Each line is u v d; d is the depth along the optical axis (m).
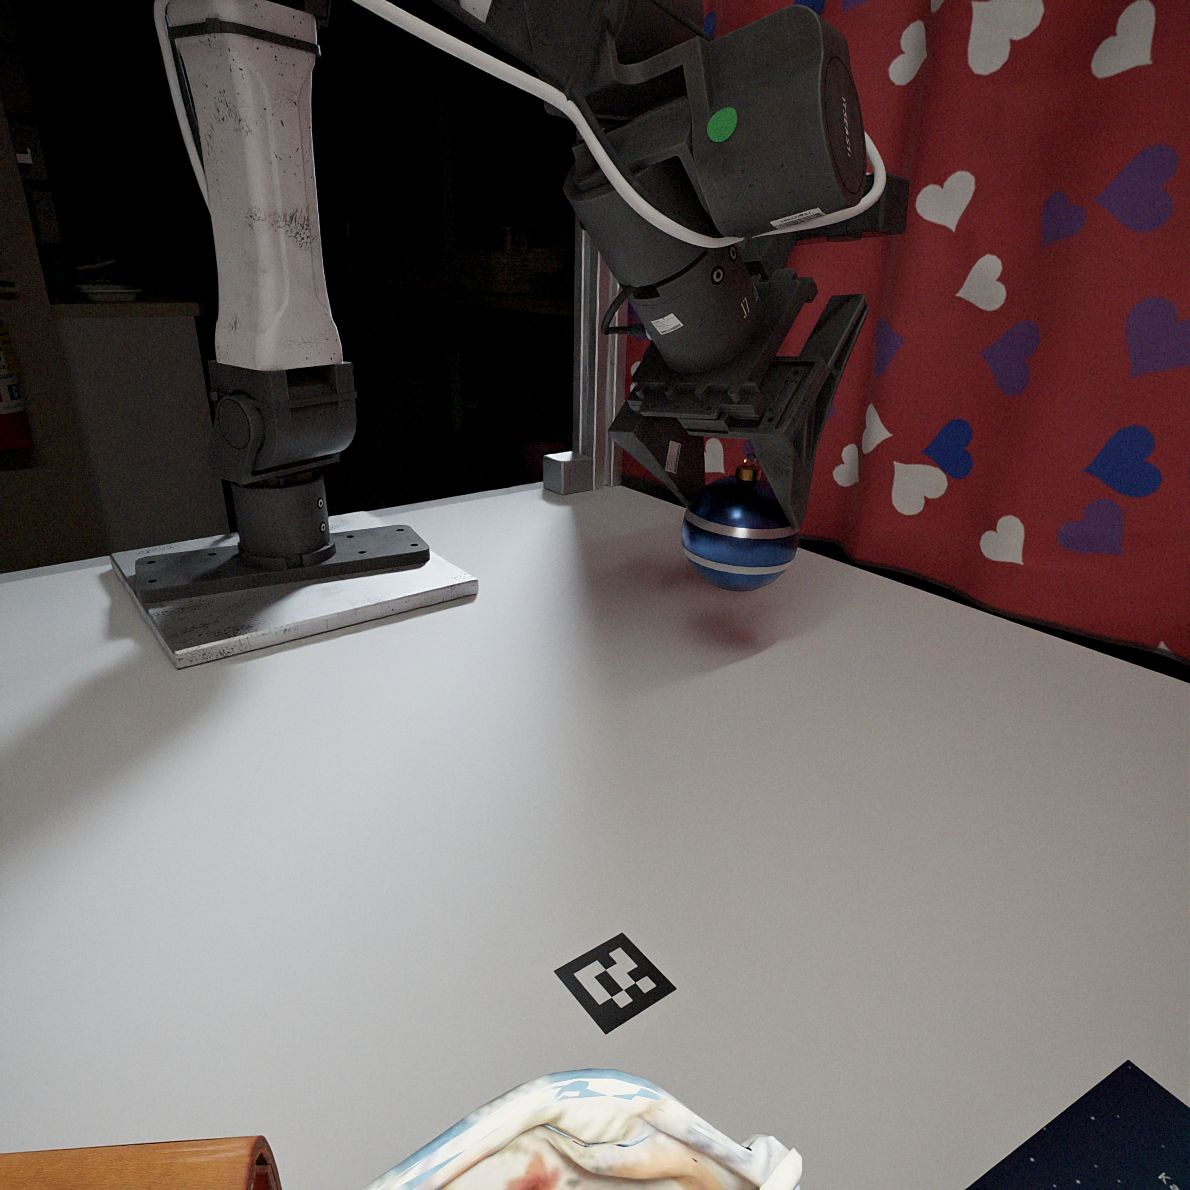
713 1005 0.272
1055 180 0.503
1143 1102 0.244
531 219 6.622
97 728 0.417
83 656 0.489
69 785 0.373
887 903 0.317
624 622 0.554
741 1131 0.233
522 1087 0.065
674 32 0.342
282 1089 0.241
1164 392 0.483
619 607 0.577
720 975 0.283
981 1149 0.230
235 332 0.501
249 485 0.553
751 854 0.341
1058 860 0.343
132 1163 0.153
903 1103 0.242
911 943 0.299
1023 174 0.520
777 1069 0.251
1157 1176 0.224
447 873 0.326
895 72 0.579
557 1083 0.065
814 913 0.311
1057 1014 0.272
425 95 7.568
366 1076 0.246
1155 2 0.439
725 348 0.397
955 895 0.322
